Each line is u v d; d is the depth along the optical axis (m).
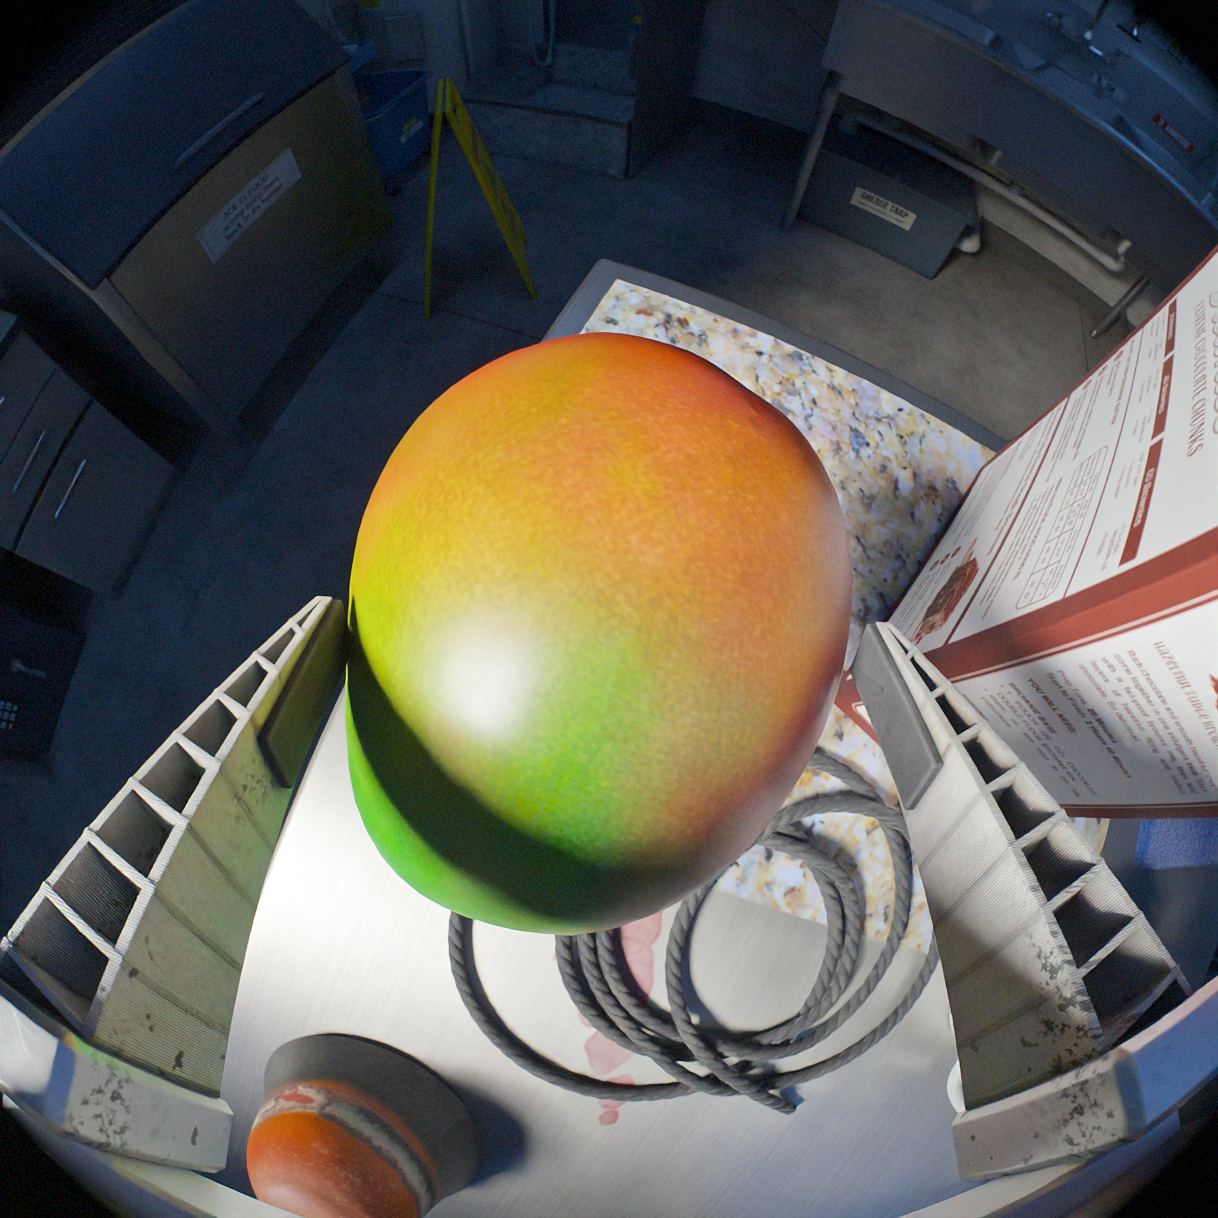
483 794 0.078
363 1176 0.147
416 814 0.084
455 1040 0.239
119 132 0.491
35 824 0.997
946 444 0.337
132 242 0.617
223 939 0.052
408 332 1.403
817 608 0.086
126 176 0.548
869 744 0.287
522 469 0.080
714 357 0.344
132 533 1.148
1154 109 0.677
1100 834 0.273
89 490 0.954
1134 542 0.106
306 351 1.385
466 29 1.231
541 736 0.075
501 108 1.415
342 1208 0.127
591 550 0.075
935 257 1.449
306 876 0.259
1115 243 0.926
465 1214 0.201
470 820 0.080
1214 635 0.079
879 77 0.887
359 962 0.248
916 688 0.082
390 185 1.488
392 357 1.380
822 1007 0.236
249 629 1.185
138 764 1.082
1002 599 0.170
